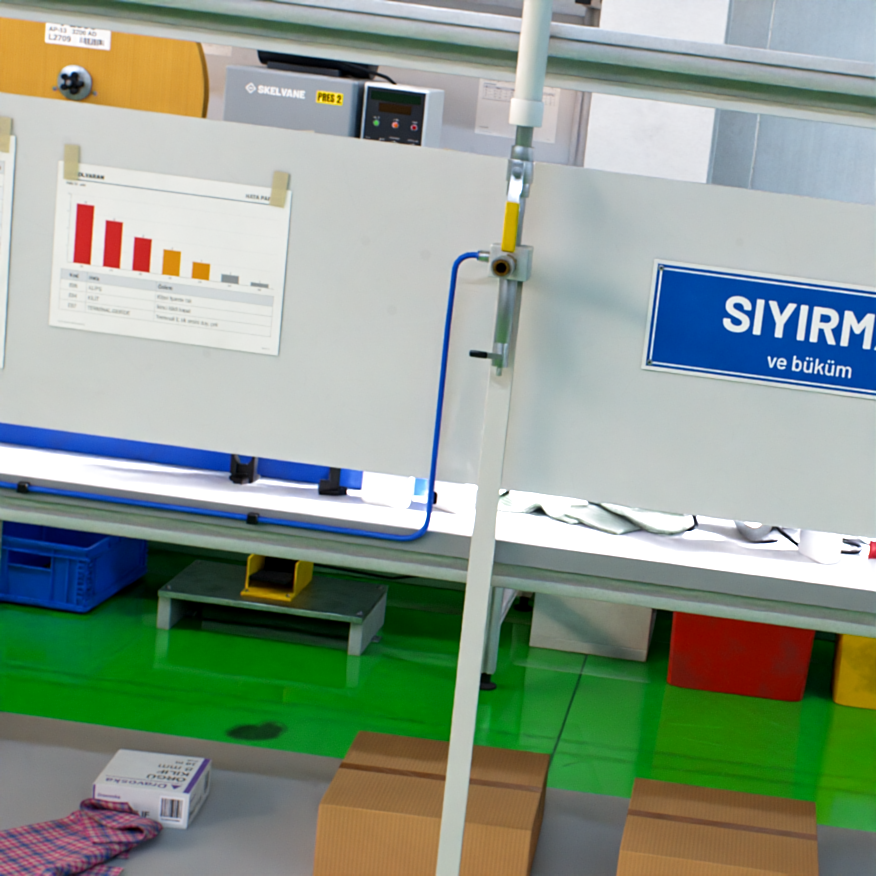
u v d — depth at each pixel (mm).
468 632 2381
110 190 2339
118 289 2362
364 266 2343
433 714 4173
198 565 4724
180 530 2427
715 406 2355
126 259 2354
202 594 4493
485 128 4825
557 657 4681
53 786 3007
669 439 2366
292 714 4064
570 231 2322
